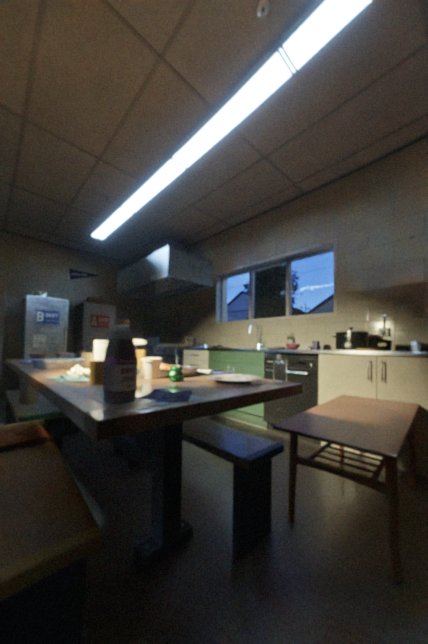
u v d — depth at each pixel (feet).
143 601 2.937
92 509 4.494
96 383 3.269
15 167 9.126
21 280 14.658
